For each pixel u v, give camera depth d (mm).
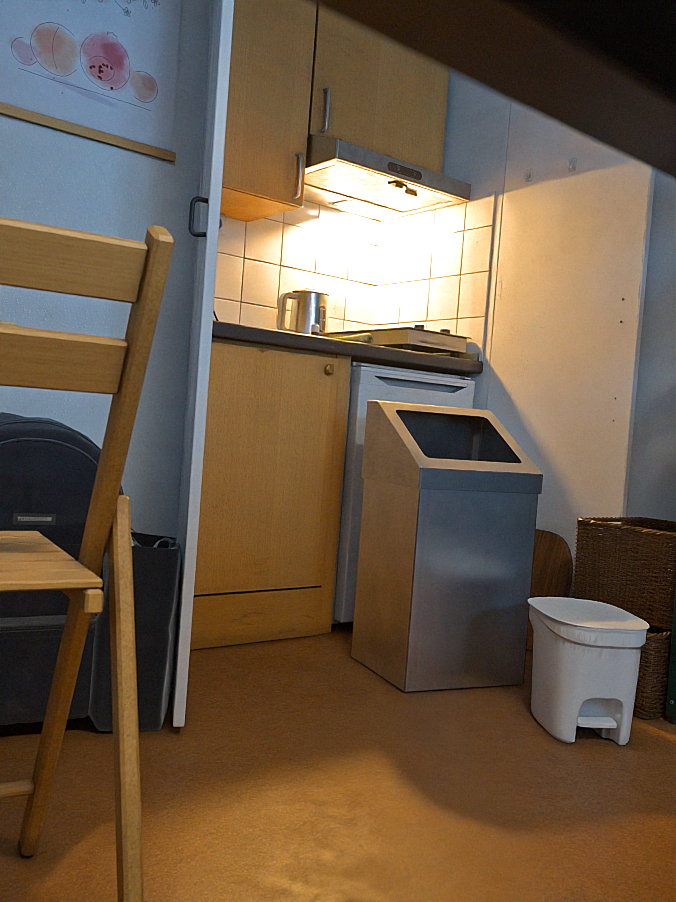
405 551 2063
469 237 2926
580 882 1224
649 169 2396
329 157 2585
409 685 2034
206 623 2290
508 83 266
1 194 1859
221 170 1626
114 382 866
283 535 2421
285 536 2425
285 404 2395
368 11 227
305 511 2463
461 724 1846
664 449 2401
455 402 2790
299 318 2941
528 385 2701
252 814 1355
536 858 1283
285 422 2399
